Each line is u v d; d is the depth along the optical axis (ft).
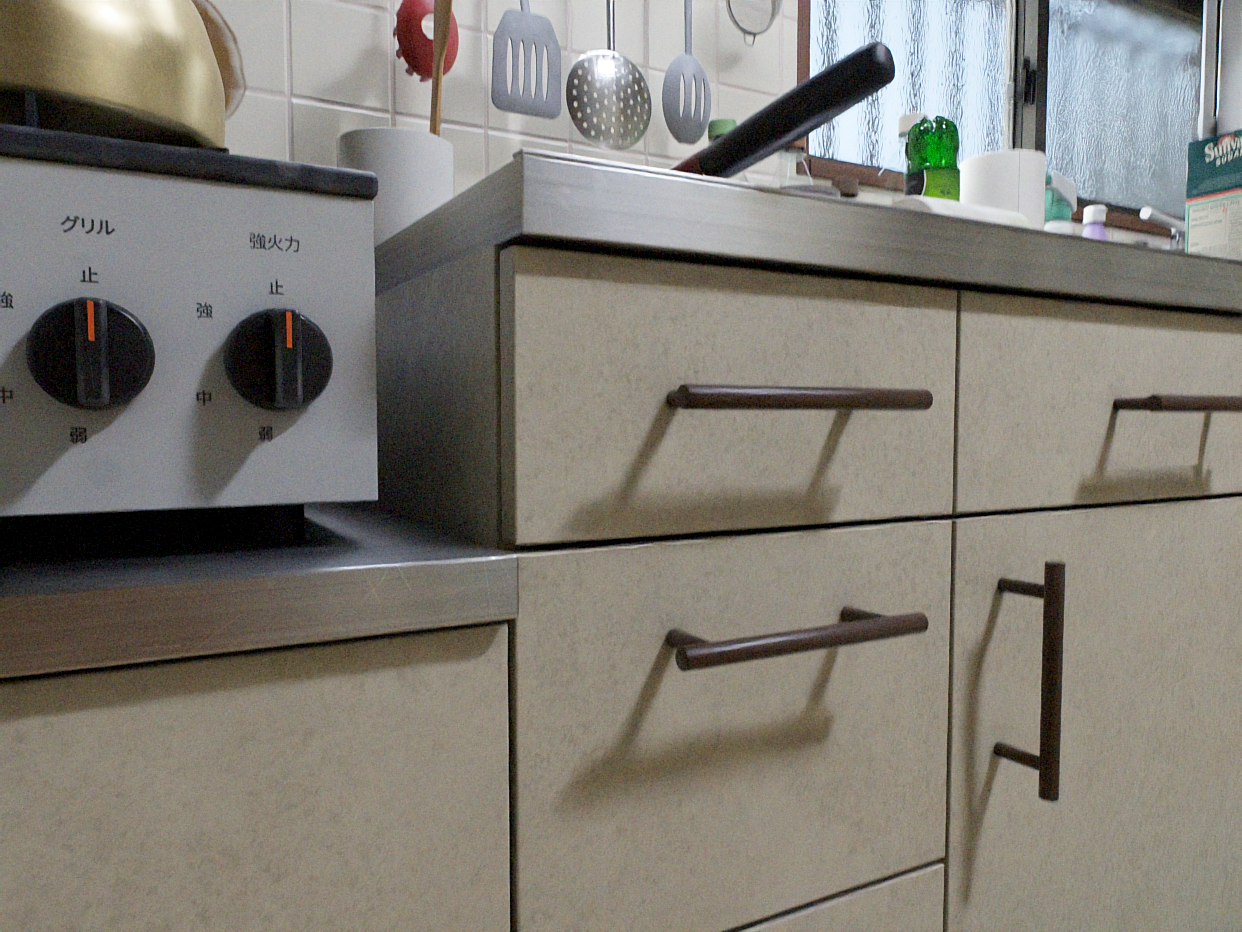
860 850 1.809
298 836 1.273
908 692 1.852
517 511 1.411
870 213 1.683
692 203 1.492
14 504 1.214
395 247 1.920
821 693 1.737
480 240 1.495
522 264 1.393
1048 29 5.127
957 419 1.886
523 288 1.396
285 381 1.280
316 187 1.373
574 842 1.489
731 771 1.640
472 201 1.521
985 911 2.005
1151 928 2.329
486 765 1.406
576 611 1.470
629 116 3.246
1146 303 2.178
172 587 1.143
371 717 1.315
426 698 1.354
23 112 1.477
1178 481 2.286
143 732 1.171
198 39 1.648
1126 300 2.123
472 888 1.405
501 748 1.417
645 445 1.517
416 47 2.851
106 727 1.150
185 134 1.614
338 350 1.410
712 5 3.644
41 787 1.119
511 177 1.376
